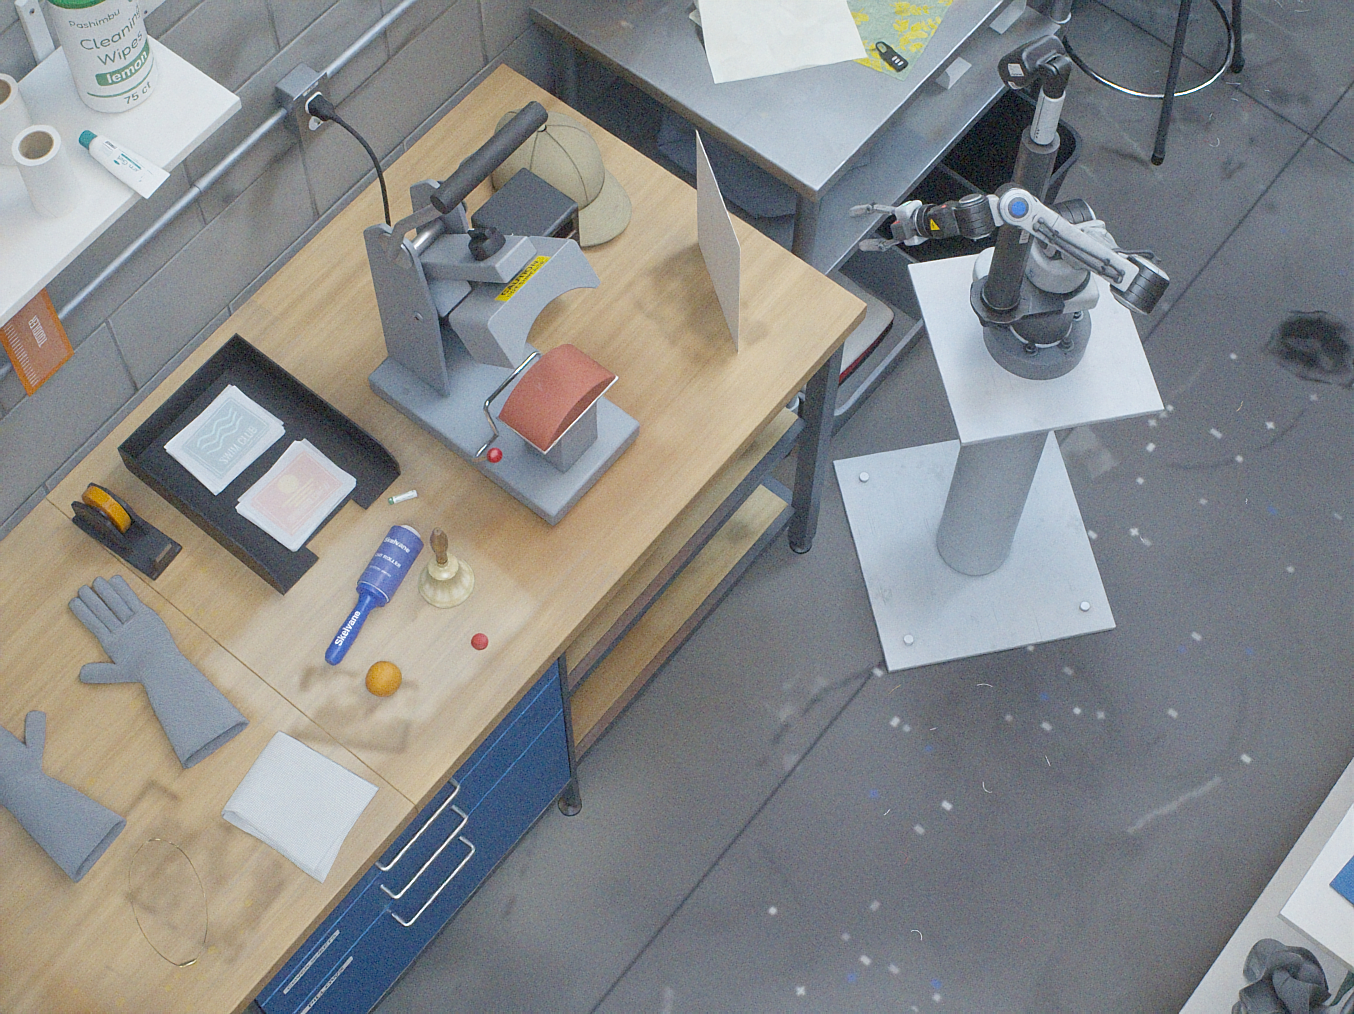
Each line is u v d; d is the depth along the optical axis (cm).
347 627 285.6
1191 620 387.4
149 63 233.4
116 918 270.8
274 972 271.6
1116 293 272.2
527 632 290.8
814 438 350.1
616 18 328.0
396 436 303.1
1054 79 256.5
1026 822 369.3
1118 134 435.2
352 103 307.1
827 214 355.8
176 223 287.3
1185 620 387.4
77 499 296.8
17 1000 265.4
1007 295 299.9
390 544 289.8
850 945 358.5
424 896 319.1
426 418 298.9
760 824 367.1
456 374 302.1
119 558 293.1
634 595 332.7
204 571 292.7
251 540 294.2
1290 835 370.1
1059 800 371.3
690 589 368.0
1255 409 407.6
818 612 384.9
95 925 270.3
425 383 301.3
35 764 276.6
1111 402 320.7
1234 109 439.8
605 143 327.1
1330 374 412.0
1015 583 387.6
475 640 288.7
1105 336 325.8
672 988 354.0
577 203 293.1
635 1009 352.2
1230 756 376.2
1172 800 372.1
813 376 334.1
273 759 279.5
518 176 294.4
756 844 365.5
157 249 287.2
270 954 269.8
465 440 297.6
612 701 358.4
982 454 349.5
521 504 299.2
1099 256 268.1
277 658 287.6
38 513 295.6
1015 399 320.1
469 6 317.9
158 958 268.8
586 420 290.3
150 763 280.2
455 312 267.8
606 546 297.0
